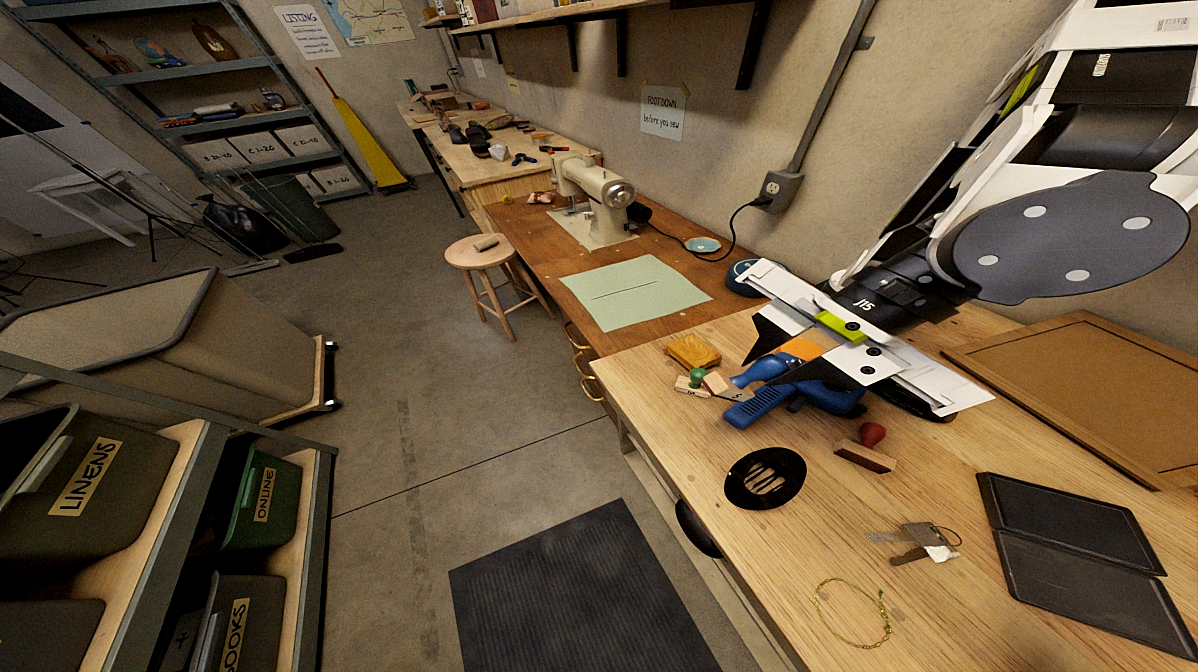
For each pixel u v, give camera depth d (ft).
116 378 3.177
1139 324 1.428
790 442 1.403
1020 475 1.232
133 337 4.555
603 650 2.823
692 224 3.725
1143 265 0.434
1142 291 1.381
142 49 8.251
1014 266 0.495
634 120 3.831
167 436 3.023
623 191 2.956
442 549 3.516
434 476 4.112
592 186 3.124
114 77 8.019
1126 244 0.438
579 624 2.962
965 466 1.272
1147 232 0.427
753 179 2.795
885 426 1.415
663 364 1.777
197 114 9.533
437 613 3.128
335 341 6.214
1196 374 1.278
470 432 4.520
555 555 3.360
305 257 8.757
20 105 7.092
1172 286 1.315
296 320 6.828
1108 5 0.754
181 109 9.677
